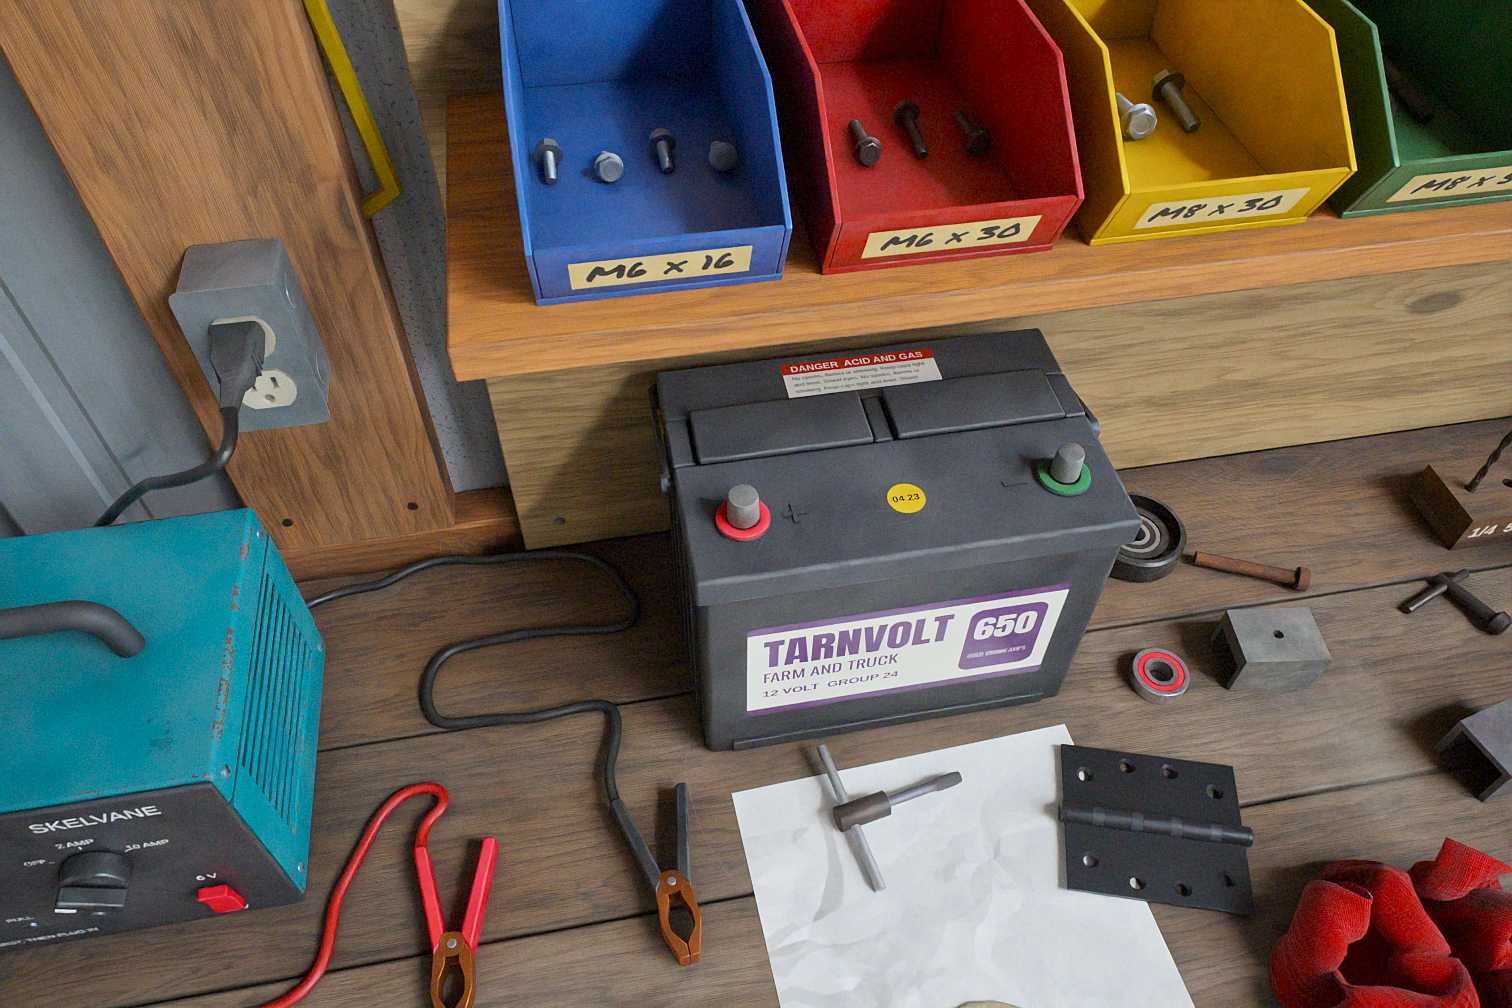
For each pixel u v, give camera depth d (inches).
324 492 31.09
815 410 26.56
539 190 19.91
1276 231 19.59
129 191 23.34
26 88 21.38
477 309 17.97
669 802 28.54
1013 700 30.04
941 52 22.99
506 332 17.60
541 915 26.61
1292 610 30.88
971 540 24.24
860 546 24.10
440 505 32.37
